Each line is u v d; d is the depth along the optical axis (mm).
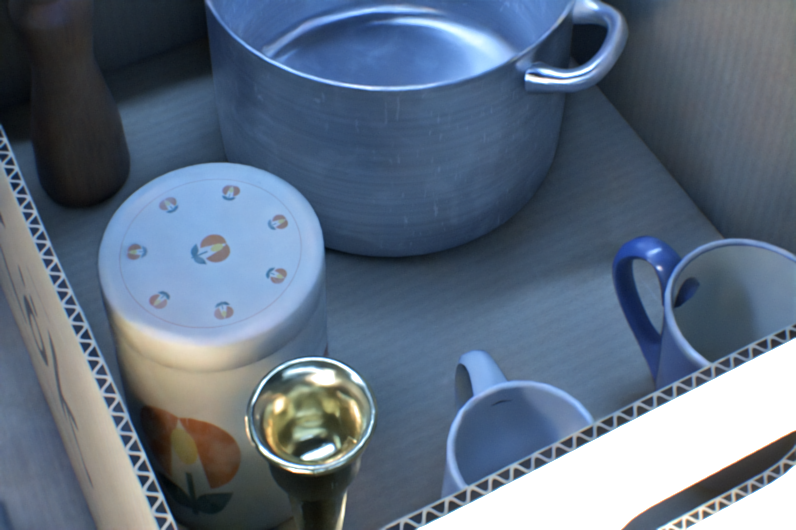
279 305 593
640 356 751
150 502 419
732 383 455
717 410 462
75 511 699
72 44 747
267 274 605
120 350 616
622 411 440
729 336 715
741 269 686
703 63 766
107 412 441
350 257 794
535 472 427
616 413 440
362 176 741
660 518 689
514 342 757
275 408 475
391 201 752
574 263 792
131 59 896
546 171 816
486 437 651
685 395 444
